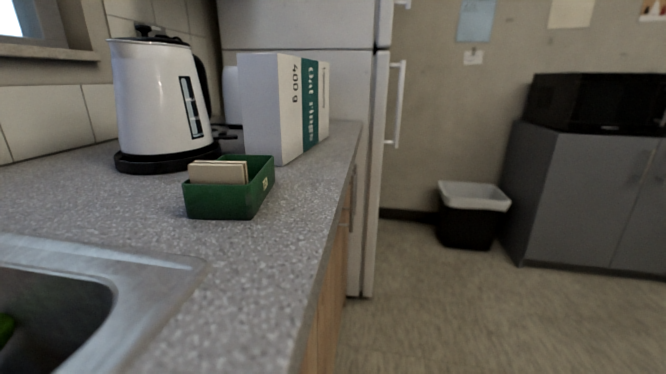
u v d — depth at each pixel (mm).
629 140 1226
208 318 180
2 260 230
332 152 580
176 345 162
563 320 1201
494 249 1695
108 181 407
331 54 957
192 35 922
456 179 1861
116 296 195
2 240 256
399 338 1108
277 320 179
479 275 1469
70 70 565
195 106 470
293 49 977
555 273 1492
